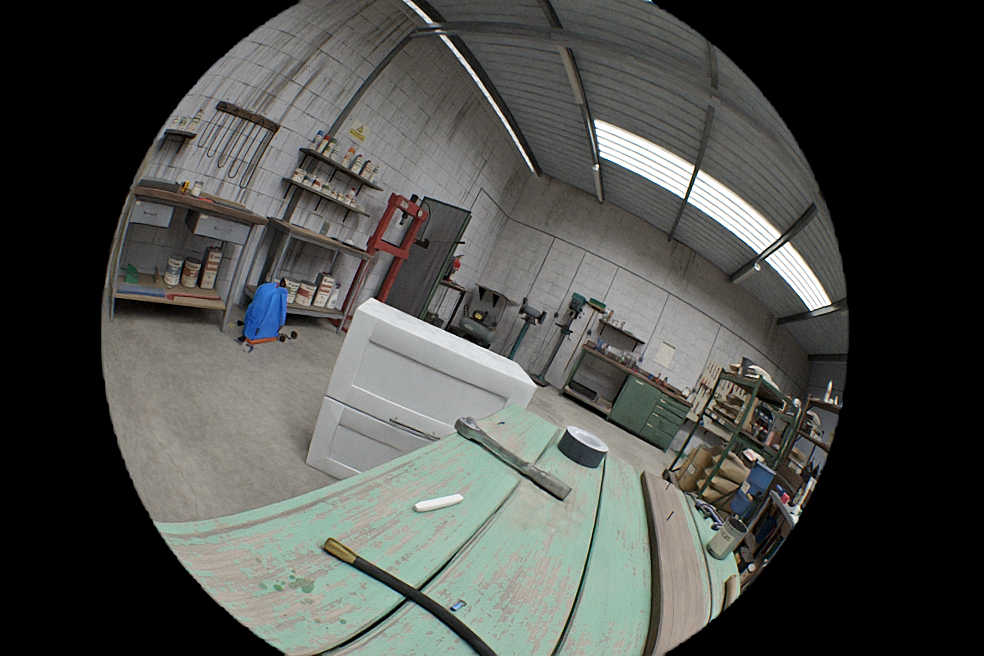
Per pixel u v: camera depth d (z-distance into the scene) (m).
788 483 1.325
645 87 2.175
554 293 6.285
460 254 5.785
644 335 5.645
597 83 2.641
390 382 1.345
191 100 0.849
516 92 3.706
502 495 0.498
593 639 0.204
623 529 0.504
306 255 3.133
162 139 0.815
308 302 2.929
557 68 2.690
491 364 1.434
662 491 0.699
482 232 6.058
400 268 4.341
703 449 2.900
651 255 5.630
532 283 6.443
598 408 5.307
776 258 3.006
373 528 0.309
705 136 2.120
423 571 0.276
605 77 2.422
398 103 3.000
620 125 3.221
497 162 5.293
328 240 2.715
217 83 1.032
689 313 5.326
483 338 6.319
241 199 2.132
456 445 0.603
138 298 1.098
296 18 1.086
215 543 0.150
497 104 4.100
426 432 1.357
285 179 2.391
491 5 1.803
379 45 2.216
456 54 3.165
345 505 0.322
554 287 6.289
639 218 5.718
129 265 1.101
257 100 1.634
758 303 4.694
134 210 0.740
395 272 4.003
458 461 0.549
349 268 3.774
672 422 5.242
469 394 1.394
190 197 1.237
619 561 0.393
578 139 4.241
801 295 2.931
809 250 1.958
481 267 6.687
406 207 3.559
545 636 0.212
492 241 6.558
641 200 4.968
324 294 3.101
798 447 3.274
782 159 1.096
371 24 1.893
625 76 2.196
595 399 5.772
